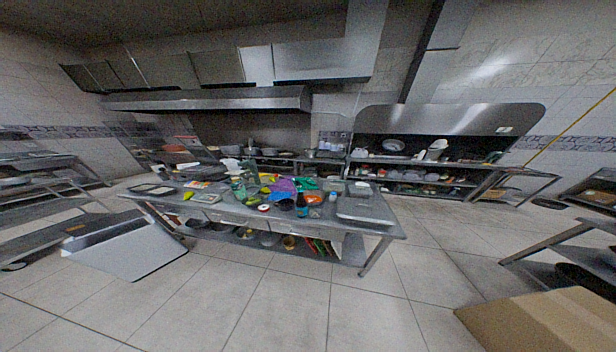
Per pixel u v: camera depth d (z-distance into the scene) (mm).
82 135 2617
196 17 1745
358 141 2545
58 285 1015
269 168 3400
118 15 1737
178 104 2058
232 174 1426
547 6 1368
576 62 1539
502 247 1427
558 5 1353
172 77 2096
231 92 1927
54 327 804
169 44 2191
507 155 2232
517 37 1515
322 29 1740
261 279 1081
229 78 1952
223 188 1005
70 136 2503
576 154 2051
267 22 1806
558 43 1486
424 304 943
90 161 2746
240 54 1755
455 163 1943
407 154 2265
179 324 826
